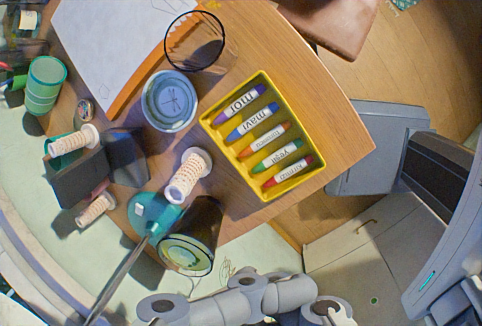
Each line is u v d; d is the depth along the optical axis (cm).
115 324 23.5
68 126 33.1
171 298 5.0
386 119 67.7
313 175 27.7
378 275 68.6
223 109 28.0
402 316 44.1
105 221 40.0
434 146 51.7
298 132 27.9
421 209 74.9
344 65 85.0
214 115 28.4
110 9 22.1
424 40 69.9
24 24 18.8
